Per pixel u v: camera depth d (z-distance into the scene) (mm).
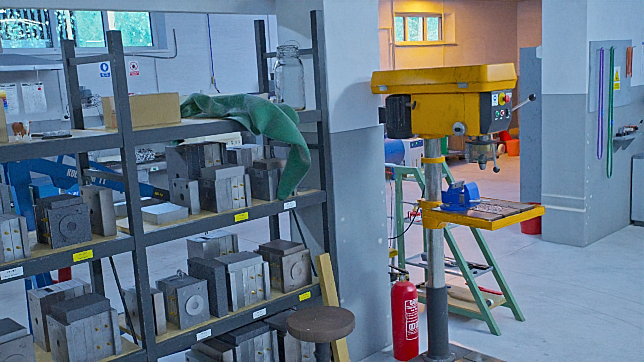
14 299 5171
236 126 2894
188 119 3079
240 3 3494
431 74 3108
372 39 3530
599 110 5435
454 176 9503
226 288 3050
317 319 3069
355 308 3624
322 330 2932
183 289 2847
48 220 2448
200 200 3026
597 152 5492
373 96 3576
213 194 2923
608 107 5575
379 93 3379
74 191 6016
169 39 7318
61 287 2798
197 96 3099
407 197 8194
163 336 2805
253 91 8197
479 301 3978
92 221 2665
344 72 3402
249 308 3077
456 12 11034
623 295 4462
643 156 6032
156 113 2820
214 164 3187
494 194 8054
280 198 3135
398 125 3412
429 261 3430
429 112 3209
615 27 5646
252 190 3216
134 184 2571
